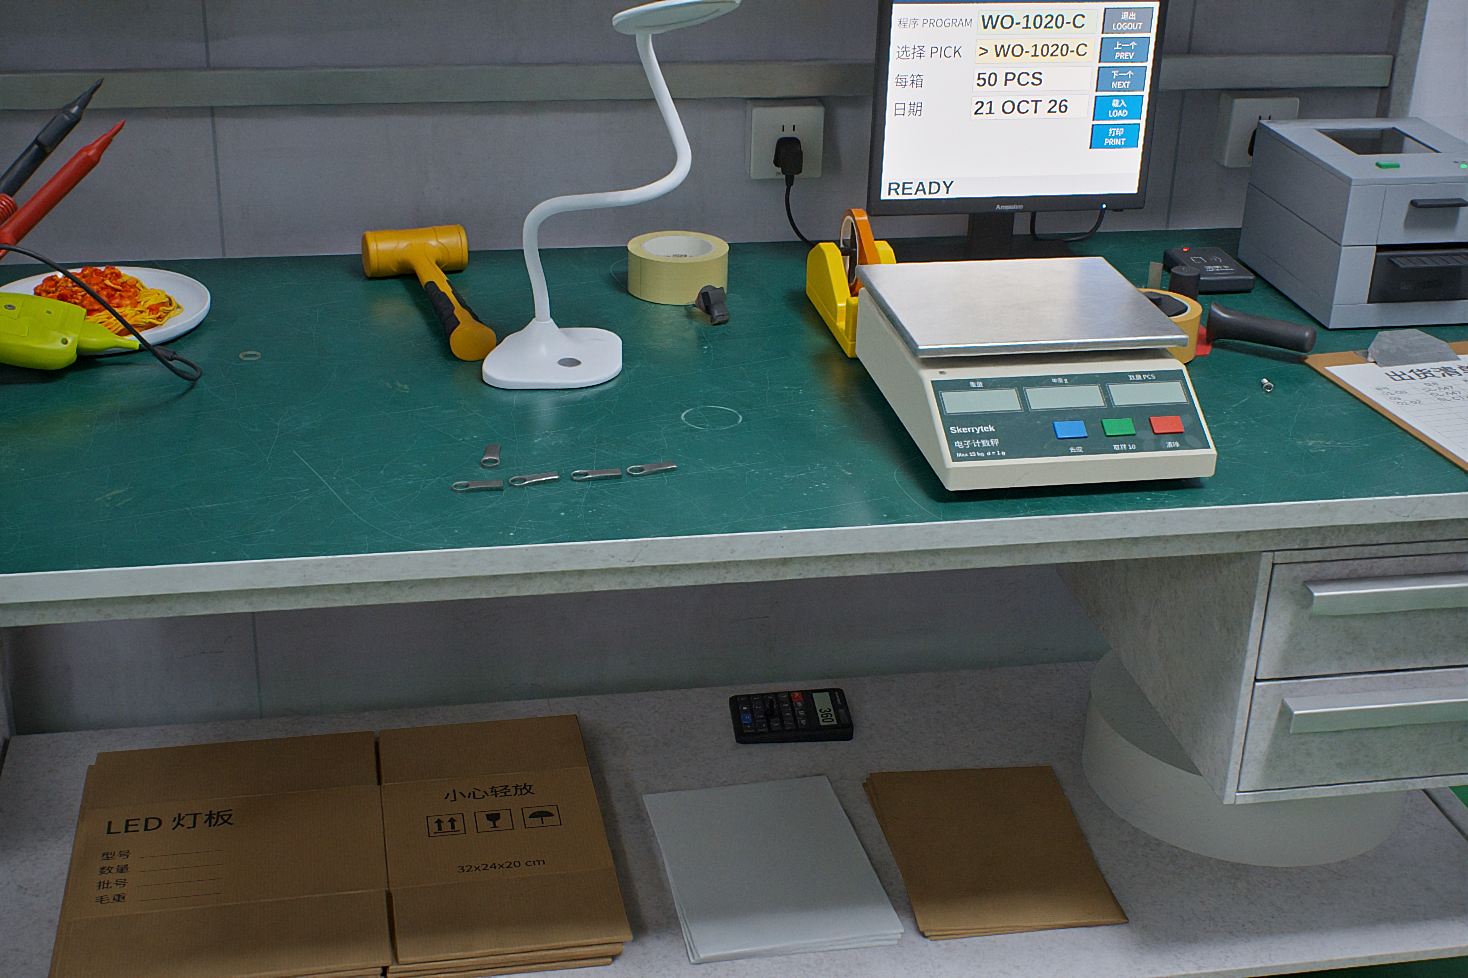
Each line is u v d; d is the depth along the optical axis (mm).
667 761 2416
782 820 2284
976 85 2185
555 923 2074
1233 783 1940
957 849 2247
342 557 1630
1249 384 2033
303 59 2244
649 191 1942
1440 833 2324
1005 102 2199
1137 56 2202
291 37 2232
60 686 2511
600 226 2389
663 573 1730
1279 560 1841
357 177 2311
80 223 2275
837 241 2420
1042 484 1761
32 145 1833
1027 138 2221
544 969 2051
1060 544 1791
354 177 2310
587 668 2639
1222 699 1938
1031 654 2758
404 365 2014
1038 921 2132
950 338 1814
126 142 2247
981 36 2163
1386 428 1938
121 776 2296
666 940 2104
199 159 2270
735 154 2382
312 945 2030
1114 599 2208
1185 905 2185
